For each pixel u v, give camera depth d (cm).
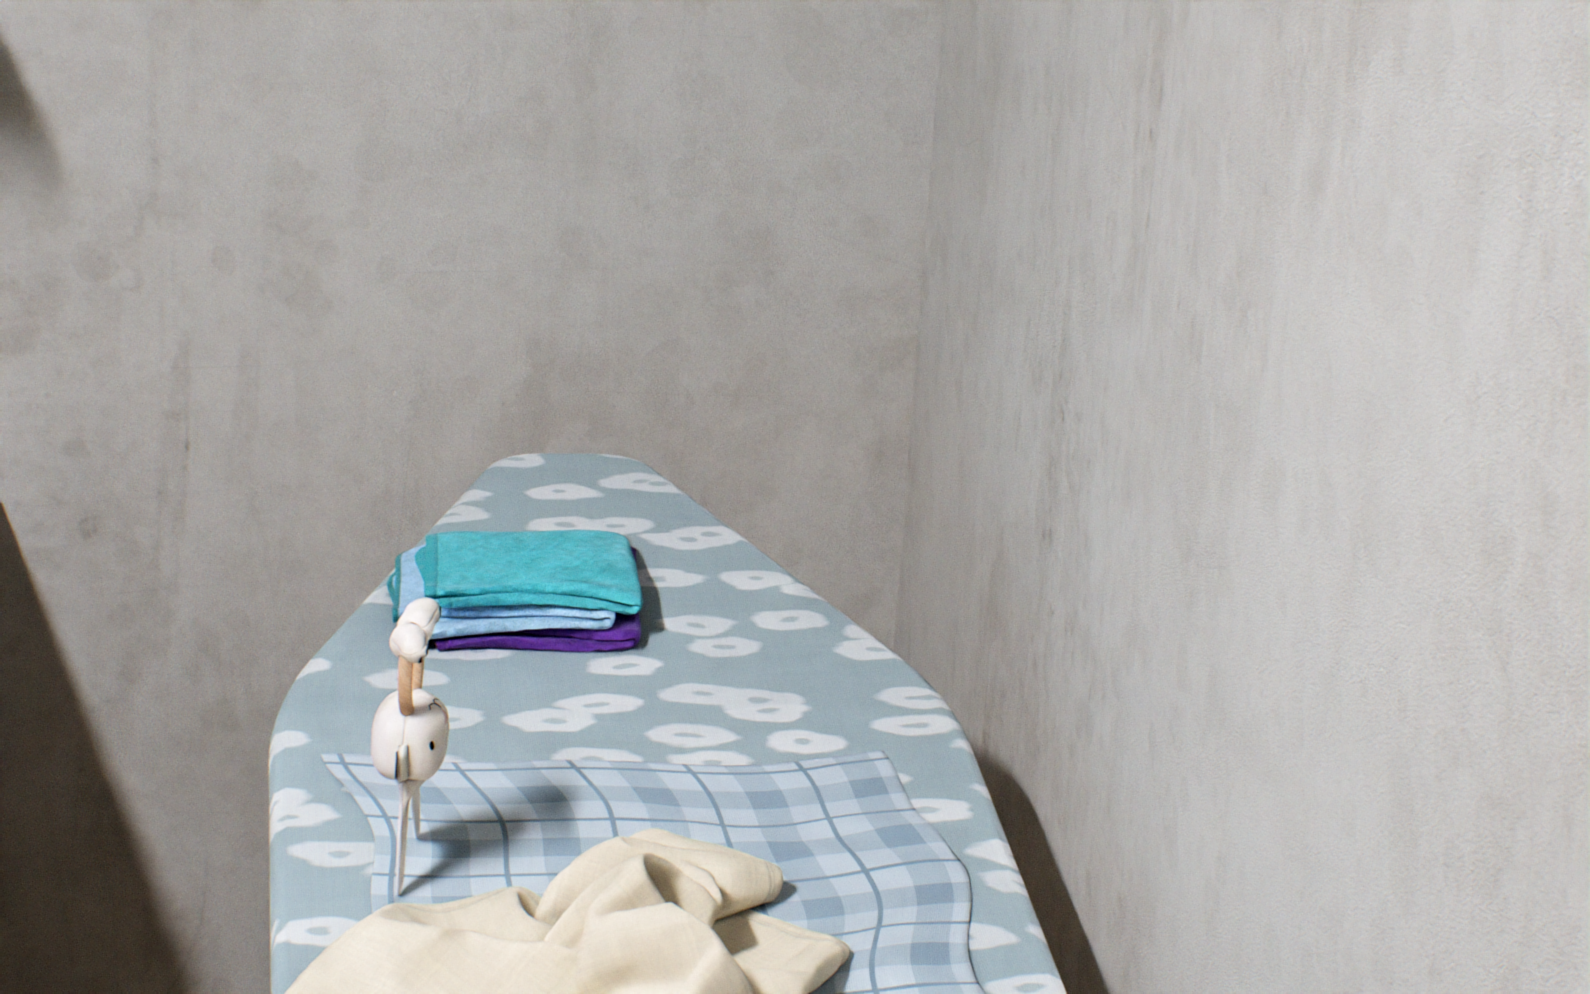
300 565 253.6
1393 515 148.4
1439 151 142.8
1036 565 215.1
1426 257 144.4
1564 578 129.2
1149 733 188.2
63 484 248.9
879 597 260.7
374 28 239.5
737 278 249.8
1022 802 218.8
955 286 239.8
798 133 246.3
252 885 262.8
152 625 253.9
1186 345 181.0
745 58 243.8
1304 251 161.0
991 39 228.5
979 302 232.0
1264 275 167.2
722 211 247.7
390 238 245.3
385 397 249.6
